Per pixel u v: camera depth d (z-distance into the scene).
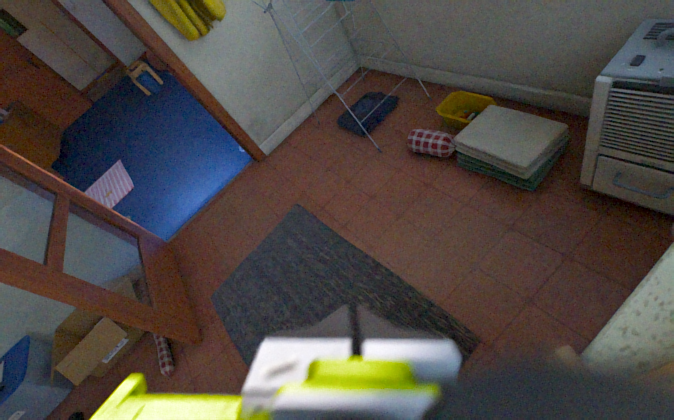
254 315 1.524
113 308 1.252
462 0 1.355
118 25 5.832
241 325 1.527
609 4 0.991
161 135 3.482
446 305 1.158
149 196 2.778
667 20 0.811
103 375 1.773
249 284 1.651
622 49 0.824
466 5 1.359
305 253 1.594
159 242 2.058
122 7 1.501
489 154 1.267
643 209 1.045
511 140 1.221
